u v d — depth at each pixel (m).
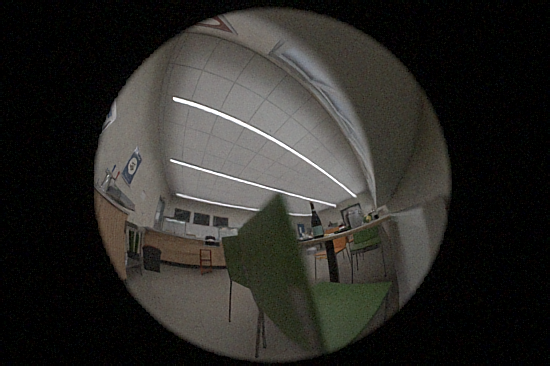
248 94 1.398
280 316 0.122
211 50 0.574
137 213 1.122
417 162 0.124
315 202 6.491
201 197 4.401
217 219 5.024
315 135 2.280
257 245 0.204
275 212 0.136
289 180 3.912
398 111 0.063
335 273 0.721
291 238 0.115
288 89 1.373
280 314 0.122
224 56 0.735
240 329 0.297
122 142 0.443
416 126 0.066
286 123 1.988
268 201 0.153
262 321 0.286
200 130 1.803
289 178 3.796
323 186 4.650
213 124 1.775
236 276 0.583
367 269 0.883
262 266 0.187
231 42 0.545
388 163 0.178
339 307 0.166
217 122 1.753
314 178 3.964
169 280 0.766
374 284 0.189
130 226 0.548
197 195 4.200
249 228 0.249
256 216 0.199
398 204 0.447
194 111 1.414
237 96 1.395
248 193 4.472
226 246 0.706
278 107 1.679
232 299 0.799
